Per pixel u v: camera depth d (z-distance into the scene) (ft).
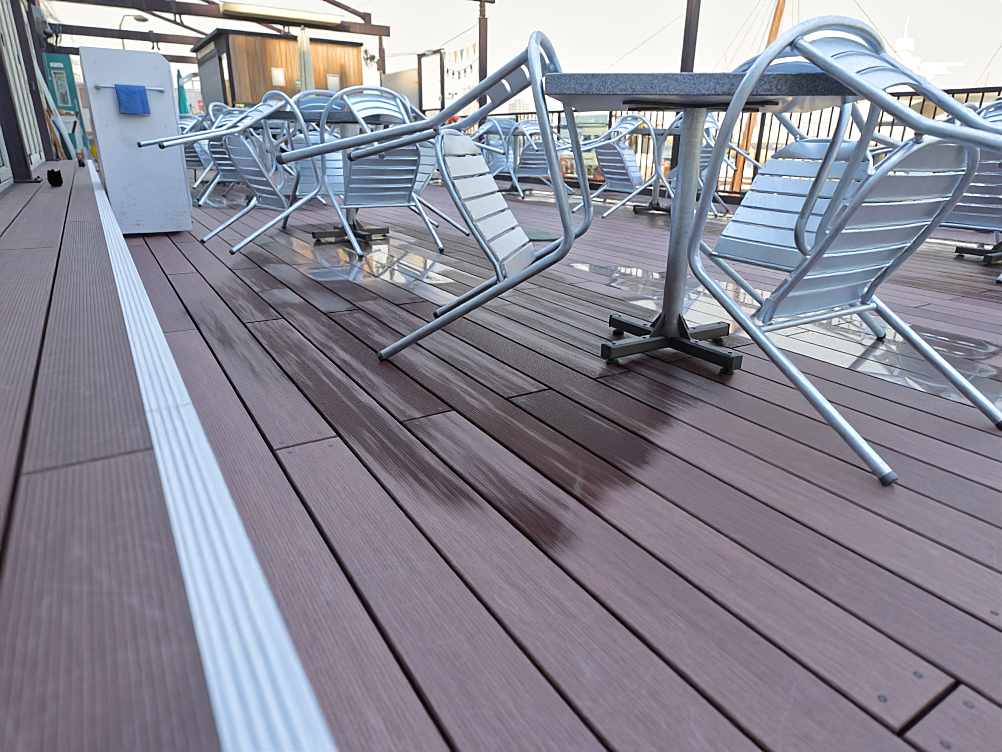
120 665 1.243
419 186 13.137
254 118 10.979
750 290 7.849
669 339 6.130
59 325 3.460
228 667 1.235
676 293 5.966
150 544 1.614
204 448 2.099
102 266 5.052
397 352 5.757
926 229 4.664
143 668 1.237
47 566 1.524
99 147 11.842
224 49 42.479
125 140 12.022
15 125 13.455
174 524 1.688
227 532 1.650
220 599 1.410
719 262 7.453
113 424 2.283
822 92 4.271
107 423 2.290
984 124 4.065
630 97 4.752
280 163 5.483
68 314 3.677
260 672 1.219
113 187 12.146
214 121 19.171
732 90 4.383
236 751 1.064
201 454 2.064
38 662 1.246
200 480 1.908
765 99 4.691
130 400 2.494
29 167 14.040
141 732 1.104
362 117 10.858
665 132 17.522
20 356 2.964
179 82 65.253
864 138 5.124
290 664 1.241
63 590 1.445
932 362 4.917
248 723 1.116
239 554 1.571
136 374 2.768
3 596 1.422
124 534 1.652
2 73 13.099
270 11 39.577
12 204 9.413
